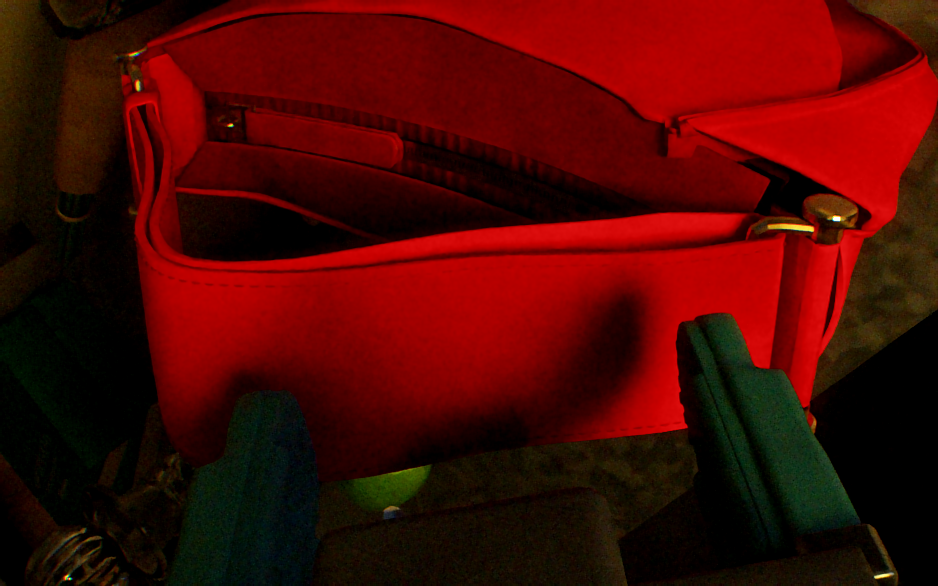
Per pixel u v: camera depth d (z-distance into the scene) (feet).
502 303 0.731
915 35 1.225
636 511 2.068
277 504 0.524
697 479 0.623
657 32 0.905
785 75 0.893
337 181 1.081
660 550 6.367
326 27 0.965
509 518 0.333
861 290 1.518
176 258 0.671
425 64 0.948
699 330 0.611
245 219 1.739
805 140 0.807
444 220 1.059
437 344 0.730
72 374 3.004
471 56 0.915
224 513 0.509
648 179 0.873
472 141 0.969
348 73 0.979
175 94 1.042
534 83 0.893
